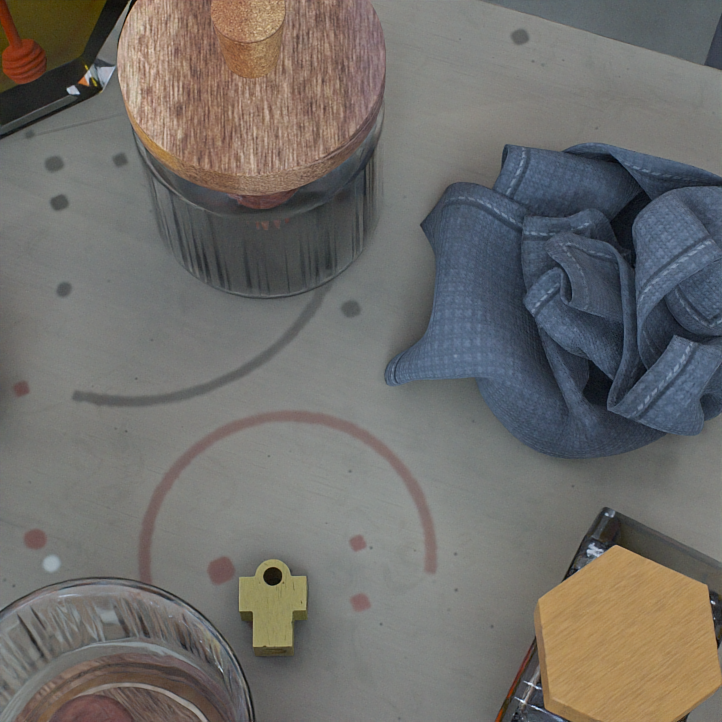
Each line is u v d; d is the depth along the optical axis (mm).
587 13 1609
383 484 667
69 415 678
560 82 732
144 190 714
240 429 676
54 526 661
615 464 670
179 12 618
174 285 698
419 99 730
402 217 709
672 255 629
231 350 688
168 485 667
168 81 607
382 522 661
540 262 660
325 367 685
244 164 595
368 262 702
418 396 680
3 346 689
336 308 694
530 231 664
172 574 654
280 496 665
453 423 676
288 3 619
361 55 611
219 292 697
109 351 688
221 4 586
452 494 665
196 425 676
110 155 720
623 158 669
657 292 625
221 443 674
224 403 680
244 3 586
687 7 1611
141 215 710
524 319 662
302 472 669
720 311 644
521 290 670
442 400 680
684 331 649
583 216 662
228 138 599
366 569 655
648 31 1602
